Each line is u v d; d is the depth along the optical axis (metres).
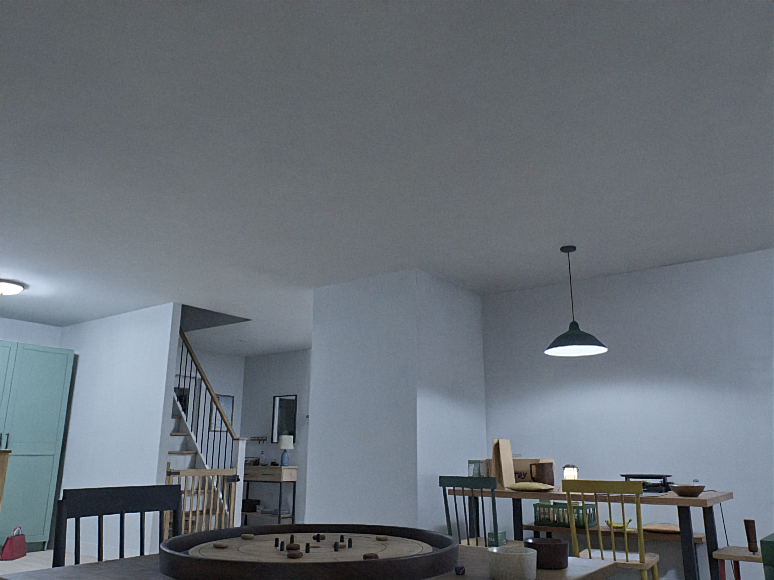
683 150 3.084
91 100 2.668
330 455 5.132
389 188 3.536
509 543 3.758
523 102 2.670
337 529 1.720
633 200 3.688
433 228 4.155
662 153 3.115
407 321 4.957
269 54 2.357
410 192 3.588
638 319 4.990
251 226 4.132
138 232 4.251
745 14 2.134
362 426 5.000
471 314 5.678
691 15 2.140
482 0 2.073
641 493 3.103
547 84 2.540
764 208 3.800
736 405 4.458
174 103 2.688
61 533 1.629
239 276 5.290
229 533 1.614
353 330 5.273
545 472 4.133
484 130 2.901
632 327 5.005
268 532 1.682
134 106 2.713
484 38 2.262
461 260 4.834
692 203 3.729
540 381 5.367
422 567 1.190
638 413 4.839
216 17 2.159
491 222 4.045
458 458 5.114
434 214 3.914
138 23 2.190
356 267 5.024
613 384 4.998
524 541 1.340
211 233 4.265
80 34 2.249
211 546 1.419
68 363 6.859
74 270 5.136
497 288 5.638
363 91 2.594
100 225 4.124
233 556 1.280
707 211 3.850
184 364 8.749
